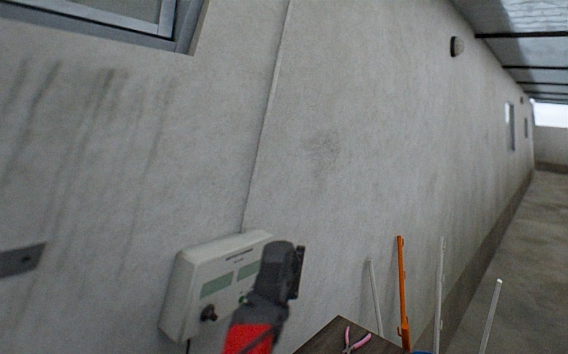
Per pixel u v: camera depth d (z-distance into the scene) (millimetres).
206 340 696
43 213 488
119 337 562
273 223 874
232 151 776
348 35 1247
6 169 458
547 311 2555
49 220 493
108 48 571
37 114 488
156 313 614
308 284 979
